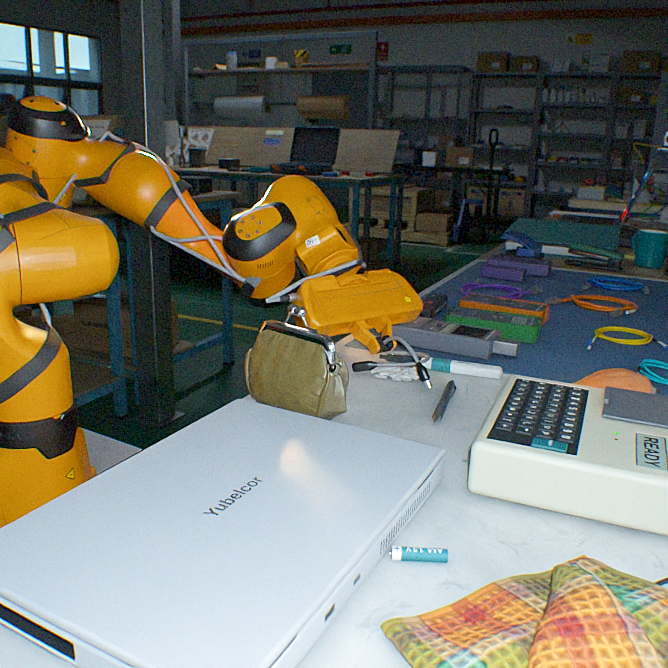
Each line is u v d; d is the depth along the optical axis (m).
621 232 2.218
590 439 0.590
